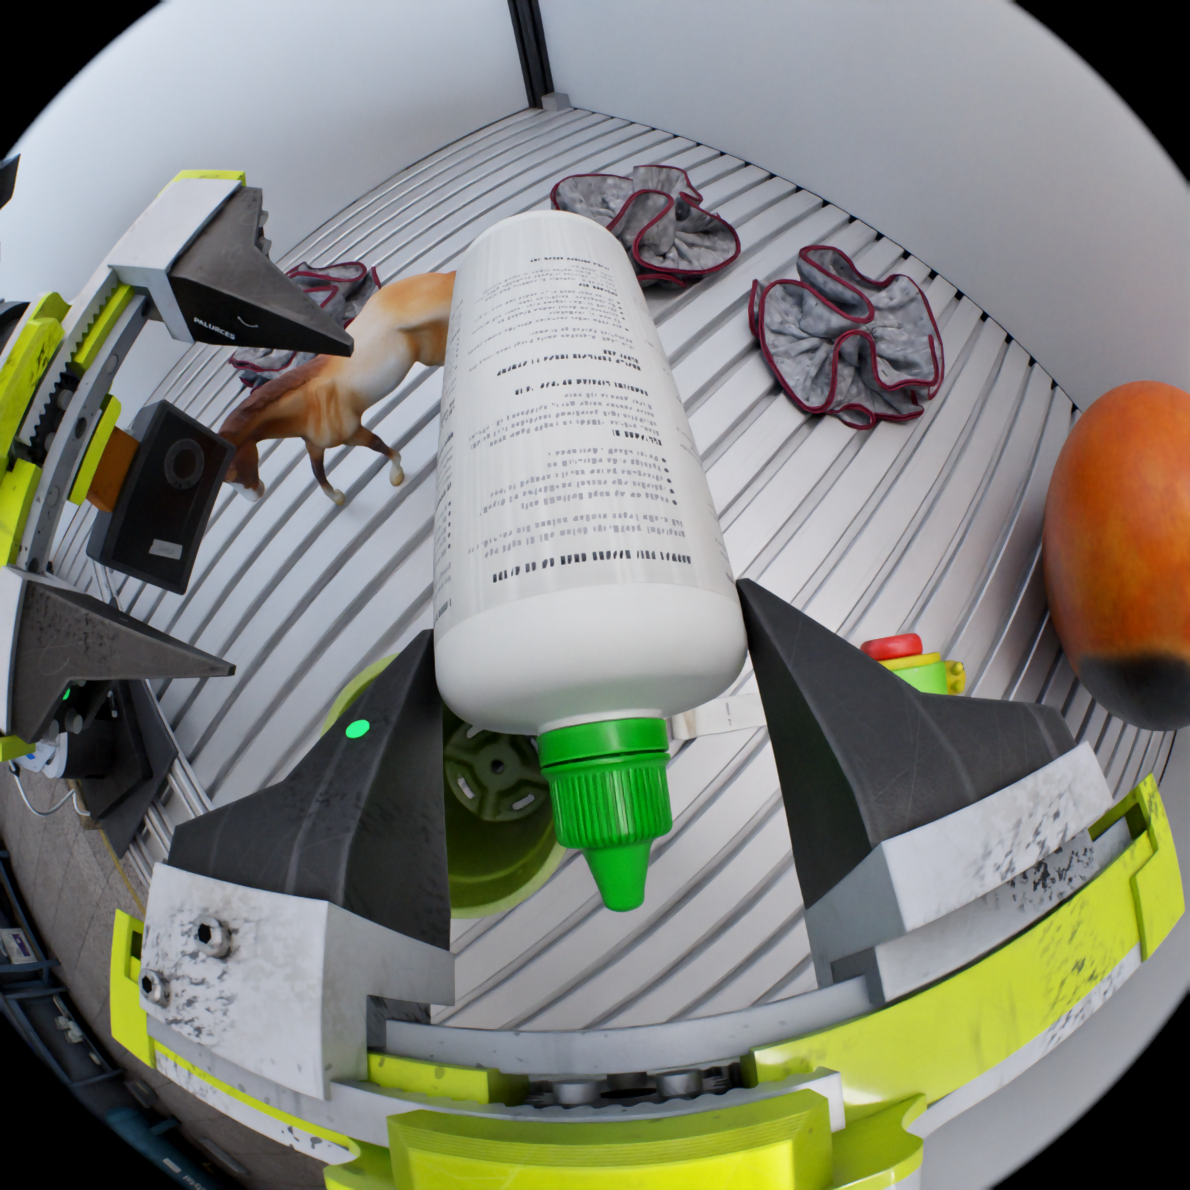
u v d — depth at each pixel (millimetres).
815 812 63
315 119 318
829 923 56
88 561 379
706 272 360
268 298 94
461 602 81
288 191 381
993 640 298
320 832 56
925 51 136
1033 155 152
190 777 303
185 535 155
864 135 287
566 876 280
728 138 408
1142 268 129
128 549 129
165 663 82
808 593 320
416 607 335
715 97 357
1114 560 161
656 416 94
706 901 269
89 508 402
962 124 188
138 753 281
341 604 333
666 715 98
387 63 304
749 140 392
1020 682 277
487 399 94
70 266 201
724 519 337
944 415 330
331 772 66
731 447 336
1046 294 267
